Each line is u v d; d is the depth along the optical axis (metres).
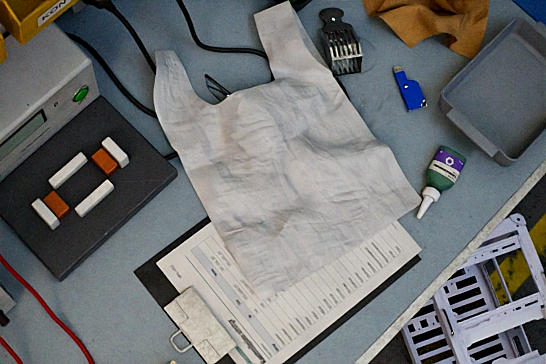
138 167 1.228
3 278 1.195
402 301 1.225
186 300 1.193
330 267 1.228
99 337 1.180
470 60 1.351
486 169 1.295
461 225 1.265
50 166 1.219
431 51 1.350
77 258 1.182
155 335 1.186
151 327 1.189
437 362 2.085
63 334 1.177
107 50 1.314
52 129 1.220
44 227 1.192
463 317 2.124
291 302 1.209
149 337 1.185
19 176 1.212
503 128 1.314
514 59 1.353
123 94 1.293
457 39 1.314
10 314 1.180
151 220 1.236
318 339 1.197
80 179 1.217
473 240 1.259
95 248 1.198
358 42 1.304
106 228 1.197
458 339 1.760
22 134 1.151
